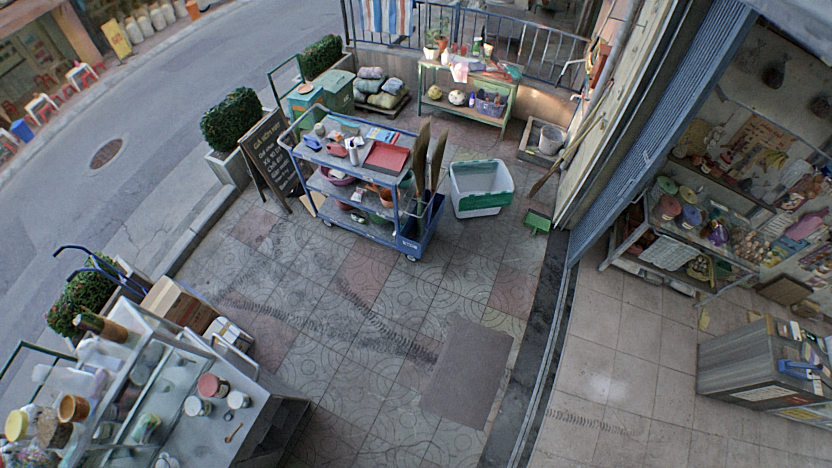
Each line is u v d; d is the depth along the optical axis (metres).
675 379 1.781
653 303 2.174
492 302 2.260
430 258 2.486
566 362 1.963
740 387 1.294
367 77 3.351
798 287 1.739
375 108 3.529
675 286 2.174
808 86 0.920
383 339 2.109
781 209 1.505
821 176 0.996
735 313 2.024
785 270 1.794
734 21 0.718
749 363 1.302
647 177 1.428
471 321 2.179
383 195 2.108
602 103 2.005
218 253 2.502
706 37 0.935
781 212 1.518
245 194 2.900
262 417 1.146
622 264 2.310
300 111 2.729
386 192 2.112
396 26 3.125
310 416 1.778
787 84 1.002
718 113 1.407
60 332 1.398
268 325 2.145
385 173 1.805
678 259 1.771
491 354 2.027
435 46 2.938
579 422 1.704
